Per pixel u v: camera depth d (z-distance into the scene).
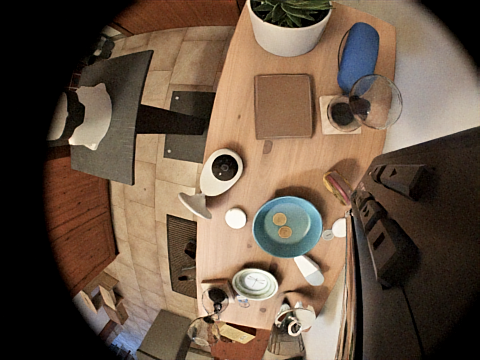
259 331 0.870
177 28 0.885
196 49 0.940
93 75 0.294
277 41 0.220
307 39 0.215
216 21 0.832
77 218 0.769
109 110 0.318
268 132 0.291
